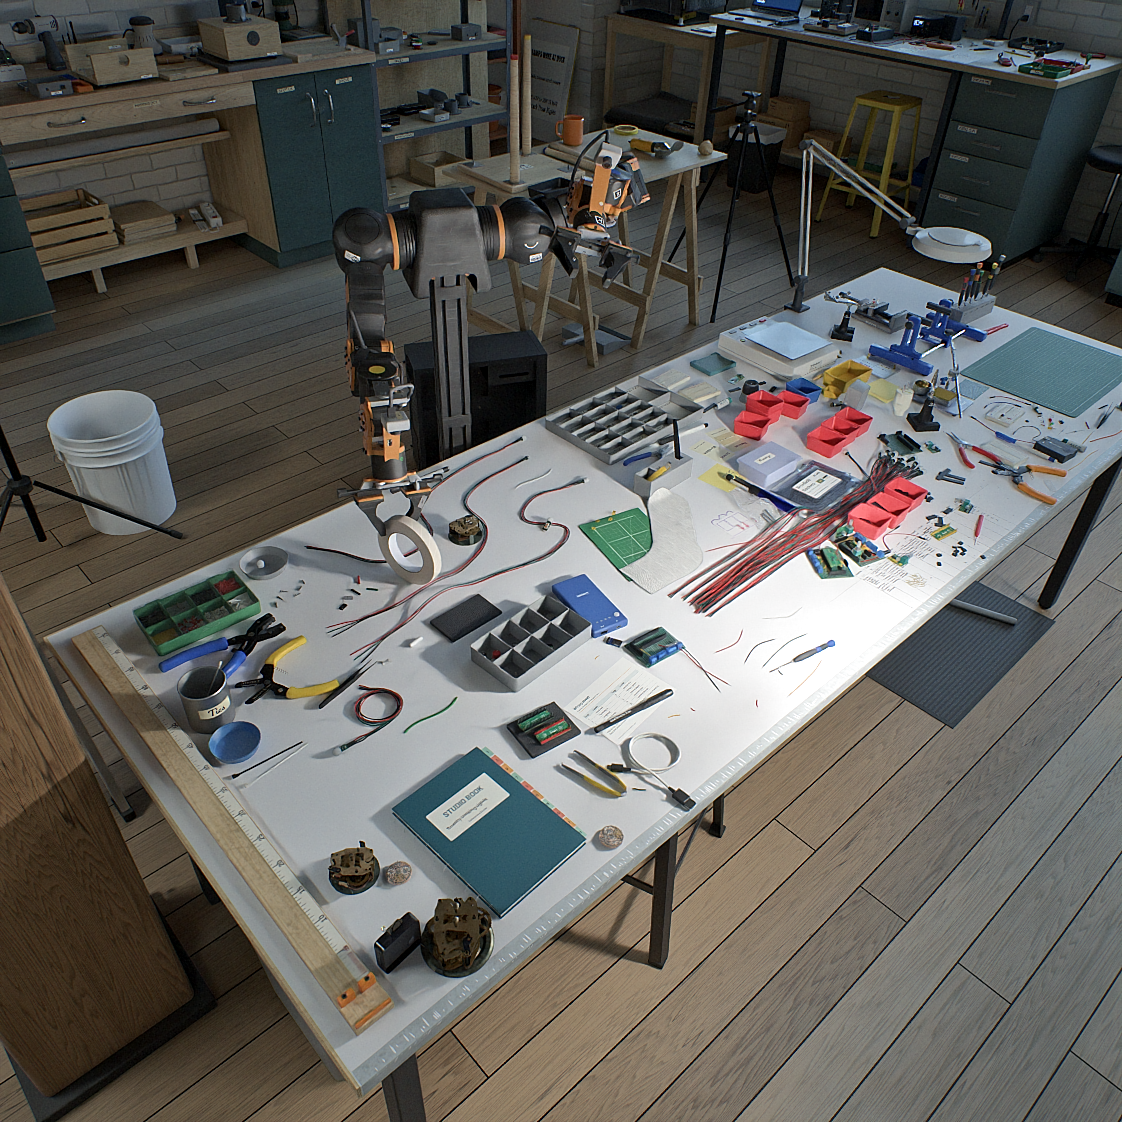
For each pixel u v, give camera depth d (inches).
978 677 98.49
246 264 182.15
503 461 75.33
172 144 165.61
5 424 134.39
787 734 54.27
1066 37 182.79
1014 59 174.54
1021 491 73.39
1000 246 180.56
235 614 59.43
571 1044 68.63
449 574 63.57
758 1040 69.11
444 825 47.89
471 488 72.27
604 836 47.75
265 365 149.87
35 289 150.38
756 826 83.66
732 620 61.08
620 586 63.52
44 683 47.70
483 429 129.75
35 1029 59.54
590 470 74.55
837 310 99.38
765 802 85.70
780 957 74.14
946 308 89.67
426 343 118.74
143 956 63.18
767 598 62.85
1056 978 73.23
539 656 58.06
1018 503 72.10
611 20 230.80
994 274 97.15
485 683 56.28
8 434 132.32
